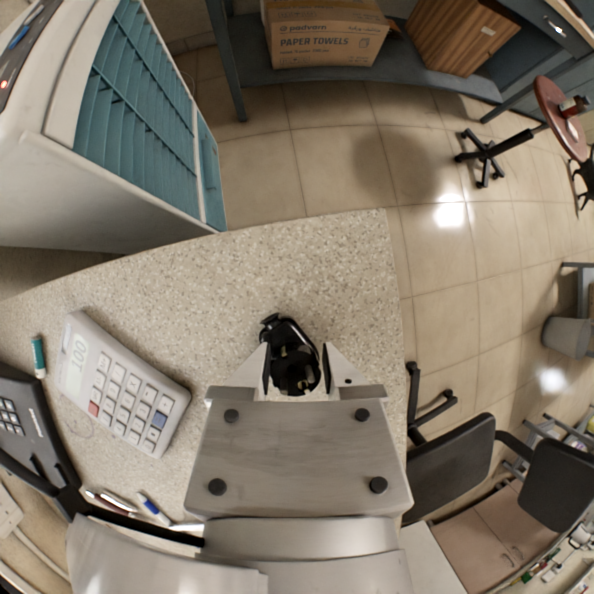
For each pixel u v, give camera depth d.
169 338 0.182
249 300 0.186
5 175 0.090
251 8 0.631
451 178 0.967
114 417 0.166
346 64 0.684
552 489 0.291
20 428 0.132
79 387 0.158
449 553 0.783
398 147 0.935
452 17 0.427
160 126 0.329
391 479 0.061
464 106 0.948
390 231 0.958
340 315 0.193
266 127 0.880
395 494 0.055
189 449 0.191
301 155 0.903
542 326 1.100
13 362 0.161
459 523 0.998
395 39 0.695
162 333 0.181
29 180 0.120
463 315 1.022
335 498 0.056
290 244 0.186
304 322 0.191
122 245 0.494
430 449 0.558
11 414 0.127
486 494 1.214
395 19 0.684
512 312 1.058
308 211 0.923
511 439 0.579
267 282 0.186
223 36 0.401
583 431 1.230
